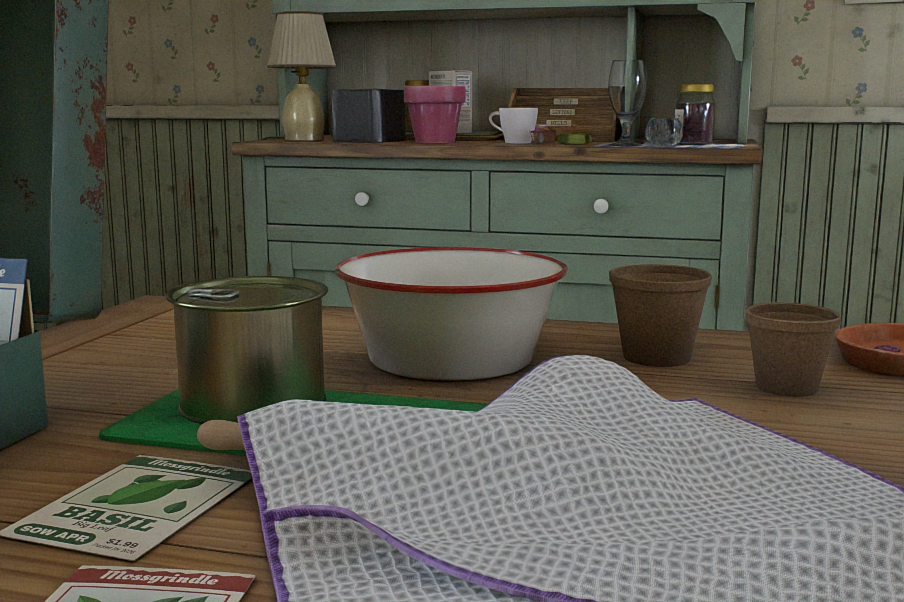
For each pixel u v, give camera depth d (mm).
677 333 767
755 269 2455
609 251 2070
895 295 2380
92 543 467
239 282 702
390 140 2243
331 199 2214
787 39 2333
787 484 531
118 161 2877
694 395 704
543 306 748
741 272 2006
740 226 1988
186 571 438
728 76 2355
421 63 2549
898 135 2304
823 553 421
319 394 660
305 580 425
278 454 522
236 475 549
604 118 2251
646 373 760
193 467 560
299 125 2227
